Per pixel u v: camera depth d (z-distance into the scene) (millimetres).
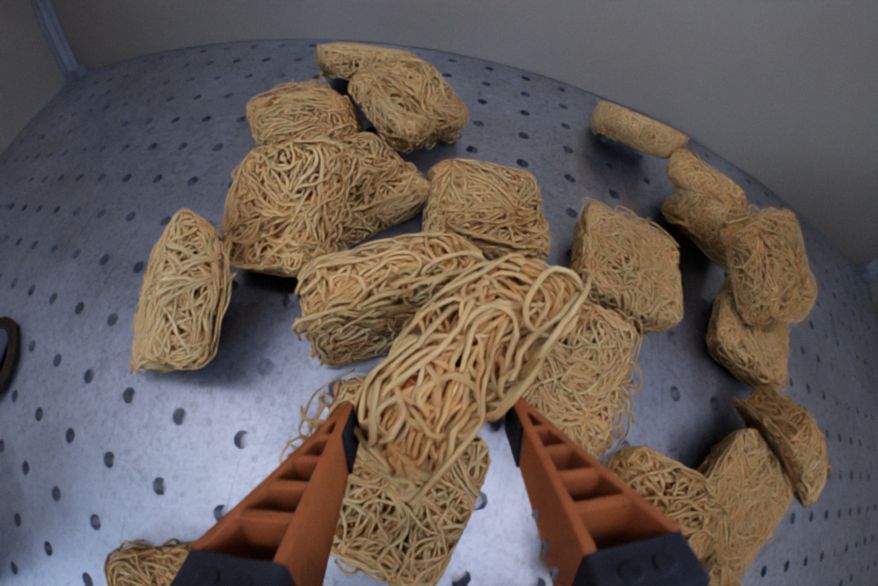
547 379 203
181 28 377
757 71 254
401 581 155
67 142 322
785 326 235
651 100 384
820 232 408
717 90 317
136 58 417
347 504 169
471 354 110
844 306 340
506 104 369
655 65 332
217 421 217
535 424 99
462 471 180
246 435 227
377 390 101
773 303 201
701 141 405
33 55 278
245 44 411
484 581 195
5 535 149
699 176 262
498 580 195
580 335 212
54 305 233
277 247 194
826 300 332
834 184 311
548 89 398
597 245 241
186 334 171
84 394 210
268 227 207
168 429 211
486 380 100
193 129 323
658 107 389
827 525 205
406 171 263
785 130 302
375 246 166
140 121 332
